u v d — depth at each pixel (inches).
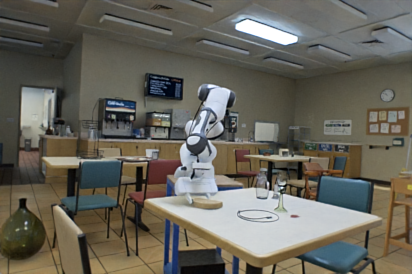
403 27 185.29
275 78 348.85
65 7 178.35
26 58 293.83
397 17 168.92
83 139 216.86
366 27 188.98
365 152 293.19
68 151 222.64
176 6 162.62
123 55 244.65
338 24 186.67
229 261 95.41
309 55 261.08
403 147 263.88
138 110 253.41
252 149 291.16
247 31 197.25
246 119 324.13
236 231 37.80
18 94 290.82
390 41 201.69
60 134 220.98
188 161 54.18
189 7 163.25
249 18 184.62
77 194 87.89
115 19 188.13
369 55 251.08
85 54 227.56
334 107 323.98
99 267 87.10
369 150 289.87
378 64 278.90
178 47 252.49
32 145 501.00
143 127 256.40
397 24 181.10
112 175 93.60
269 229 39.10
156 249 102.76
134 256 96.09
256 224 41.13
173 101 272.41
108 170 92.43
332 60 273.67
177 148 243.28
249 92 325.70
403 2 151.72
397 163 267.66
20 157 384.15
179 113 253.32
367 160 291.19
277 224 41.48
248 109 325.46
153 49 259.76
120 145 216.14
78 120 227.92
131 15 187.62
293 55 260.89
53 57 307.78
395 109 270.22
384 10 162.54
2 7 180.18
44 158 115.74
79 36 234.30
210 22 194.59
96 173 90.21
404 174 117.21
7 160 286.97
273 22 189.21
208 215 44.79
